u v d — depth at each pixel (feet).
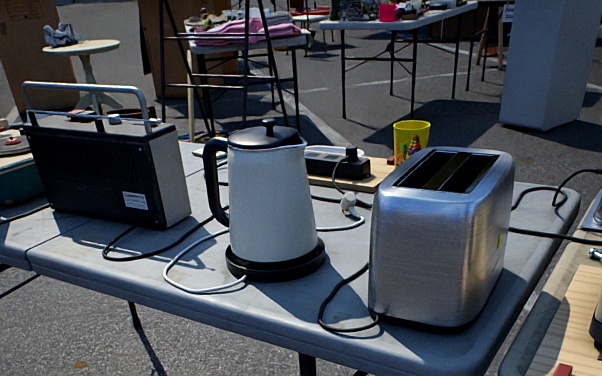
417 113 16.073
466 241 2.381
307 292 3.072
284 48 27.873
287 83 20.762
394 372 2.623
